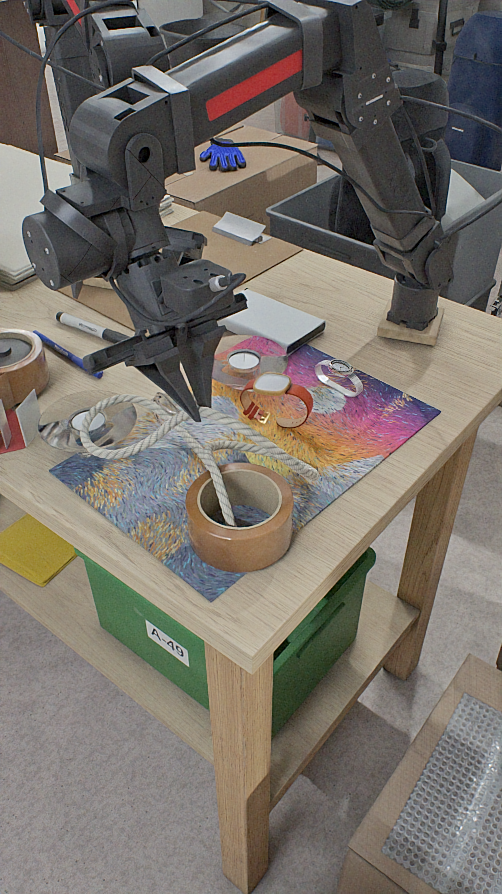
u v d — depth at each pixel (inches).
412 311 38.39
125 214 24.16
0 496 62.00
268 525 26.84
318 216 78.14
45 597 54.12
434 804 42.86
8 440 33.18
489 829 41.77
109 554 28.46
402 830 41.81
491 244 79.04
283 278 44.81
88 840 50.37
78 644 51.09
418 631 55.02
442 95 64.85
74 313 41.86
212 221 50.63
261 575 27.65
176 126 23.14
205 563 27.96
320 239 68.78
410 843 41.28
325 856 49.54
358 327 40.62
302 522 29.53
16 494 31.37
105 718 57.07
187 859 49.44
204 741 45.78
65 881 48.47
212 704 34.30
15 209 50.13
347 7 24.77
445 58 138.46
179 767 54.15
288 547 28.44
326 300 42.82
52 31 35.99
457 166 80.52
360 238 68.75
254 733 34.87
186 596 26.94
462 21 143.14
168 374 25.92
